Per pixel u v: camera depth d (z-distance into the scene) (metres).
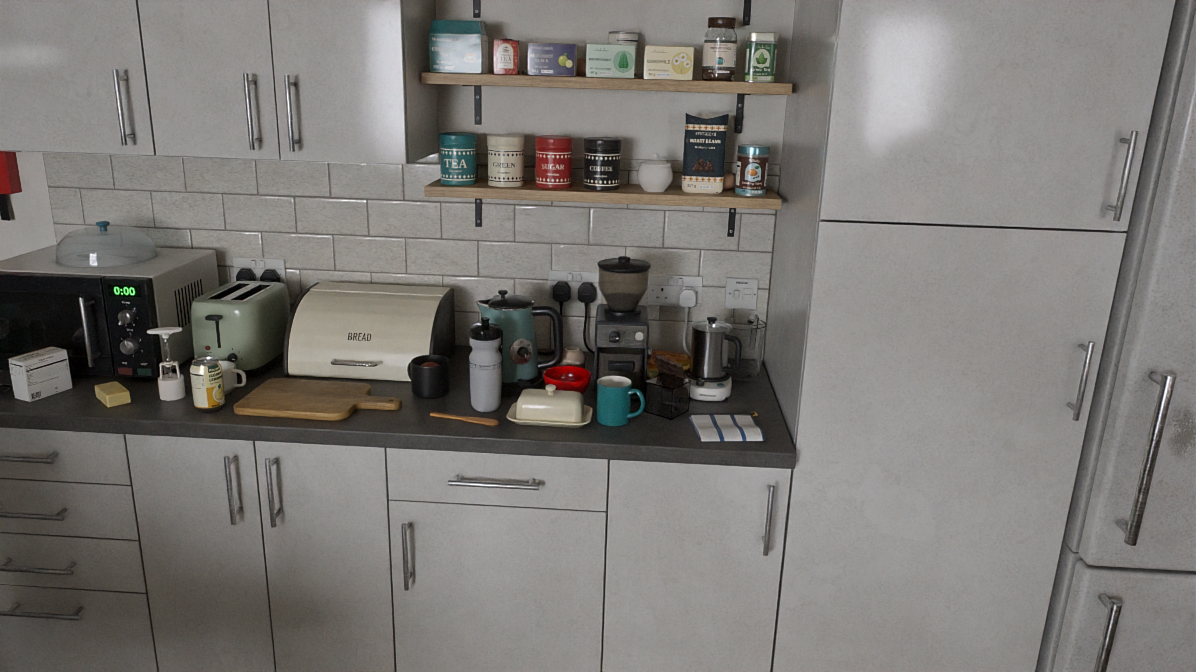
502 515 1.973
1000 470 1.867
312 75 1.969
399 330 2.187
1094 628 1.871
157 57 1.979
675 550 1.972
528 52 2.069
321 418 1.937
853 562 1.953
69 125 2.037
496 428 1.924
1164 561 1.815
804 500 1.916
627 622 2.035
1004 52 1.624
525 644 2.071
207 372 1.931
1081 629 1.874
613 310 2.104
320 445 1.950
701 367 2.150
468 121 2.295
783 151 2.235
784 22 2.176
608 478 1.959
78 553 2.074
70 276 2.062
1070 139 1.662
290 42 1.951
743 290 2.363
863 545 1.939
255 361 2.174
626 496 1.940
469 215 2.360
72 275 2.072
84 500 2.030
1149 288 1.656
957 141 1.676
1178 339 1.677
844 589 1.974
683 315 2.404
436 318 2.197
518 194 2.150
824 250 1.753
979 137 1.671
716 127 2.120
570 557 1.994
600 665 2.075
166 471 1.994
